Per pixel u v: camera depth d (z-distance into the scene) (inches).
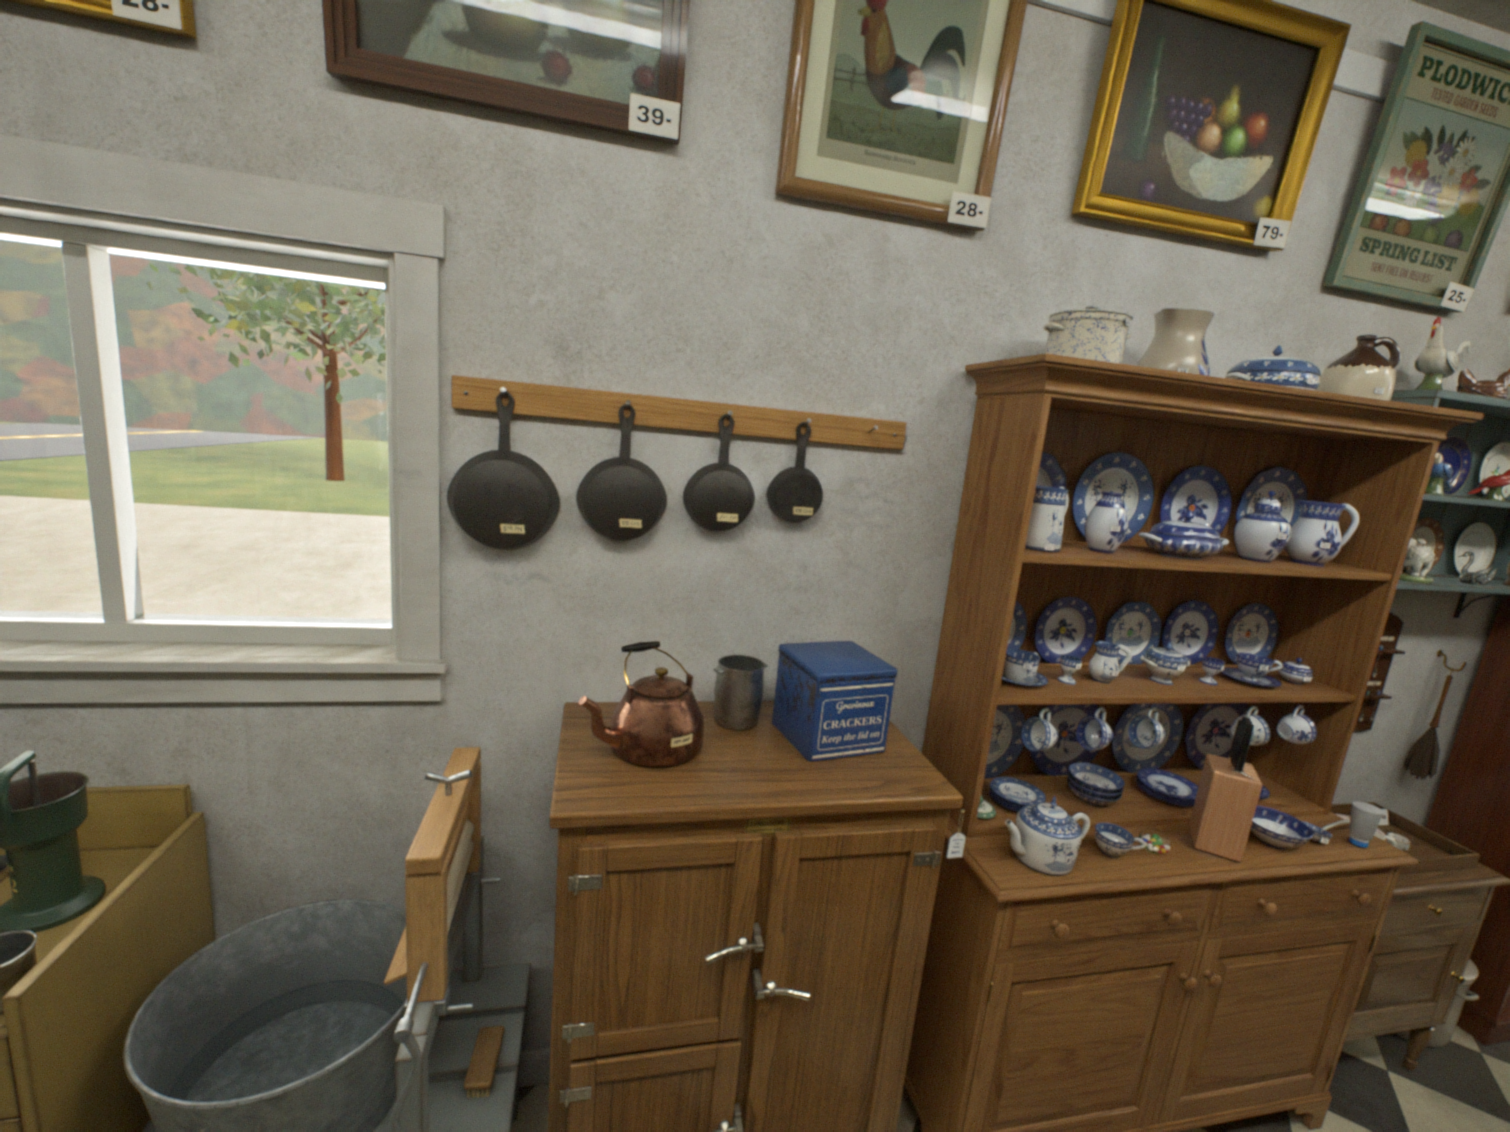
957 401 66.41
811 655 58.64
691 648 65.78
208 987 53.43
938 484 67.93
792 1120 56.29
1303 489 75.95
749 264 59.08
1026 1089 63.69
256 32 47.94
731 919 50.04
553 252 55.36
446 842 45.01
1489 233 74.22
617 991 49.58
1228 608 78.49
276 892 61.81
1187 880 61.33
